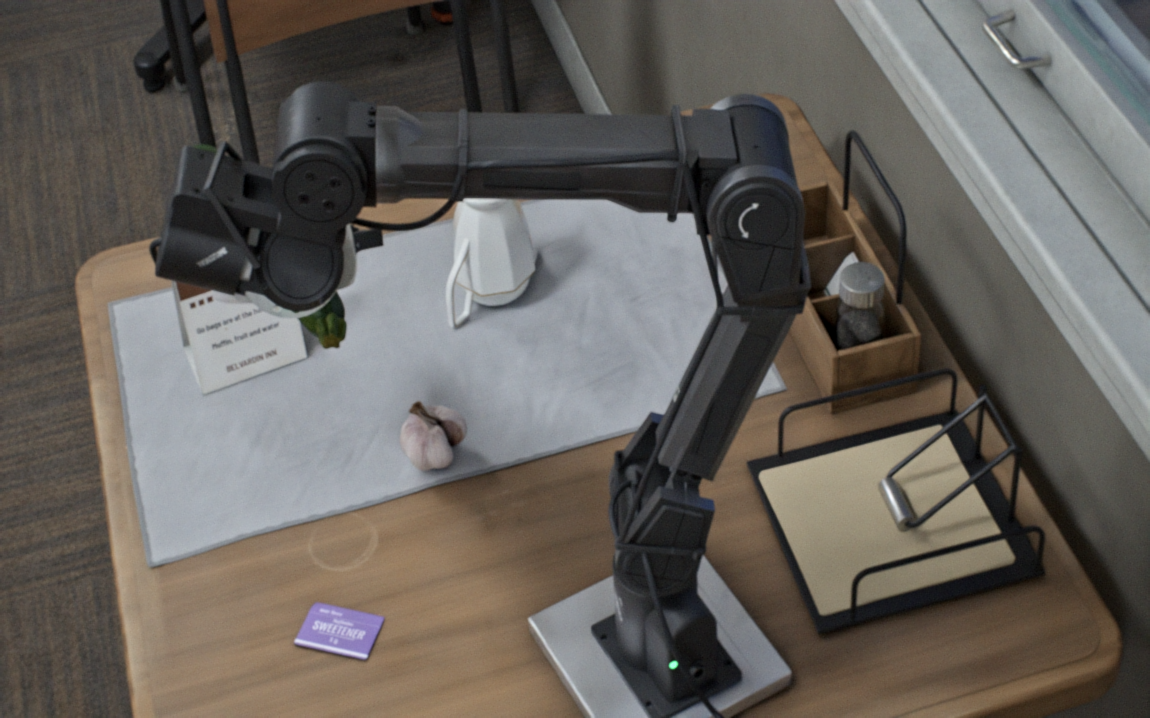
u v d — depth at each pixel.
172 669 1.528
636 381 1.731
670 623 1.415
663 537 1.370
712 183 1.209
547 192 1.207
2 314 3.035
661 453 1.365
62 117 3.403
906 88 1.843
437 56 3.476
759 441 1.672
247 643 1.543
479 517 1.626
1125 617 1.642
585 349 1.764
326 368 1.764
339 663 1.524
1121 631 1.655
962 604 1.533
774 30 2.243
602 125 1.216
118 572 1.605
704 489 1.635
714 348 1.308
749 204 1.199
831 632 1.520
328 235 1.203
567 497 1.637
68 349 2.969
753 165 1.198
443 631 1.541
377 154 1.185
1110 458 1.607
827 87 2.104
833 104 2.097
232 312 1.727
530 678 1.503
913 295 1.797
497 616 1.549
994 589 1.542
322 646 1.534
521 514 1.626
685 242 1.864
